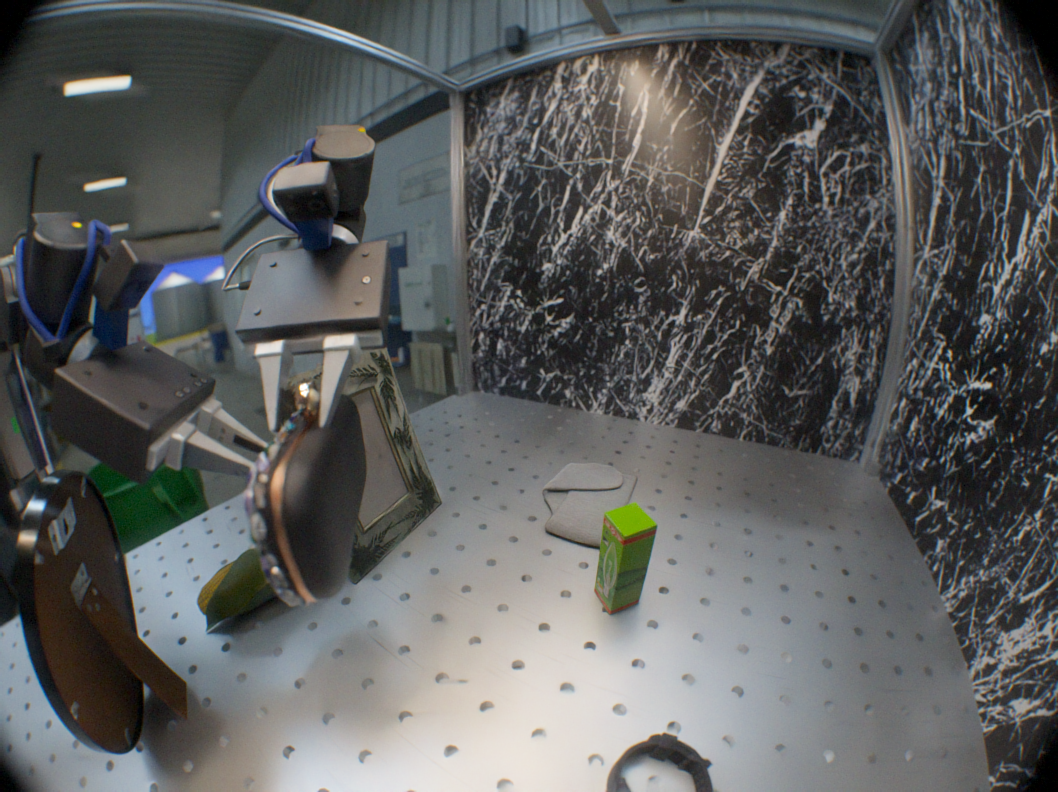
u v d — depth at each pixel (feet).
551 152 2.279
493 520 1.563
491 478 1.910
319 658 0.829
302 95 8.728
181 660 0.635
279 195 0.587
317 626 0.967
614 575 0.992
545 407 2.939
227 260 16.522
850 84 0.966
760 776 0.434
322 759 0.527
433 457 2.145
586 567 1.298
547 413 2.809
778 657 0.750
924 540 0.877
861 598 0.828
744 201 1.727
